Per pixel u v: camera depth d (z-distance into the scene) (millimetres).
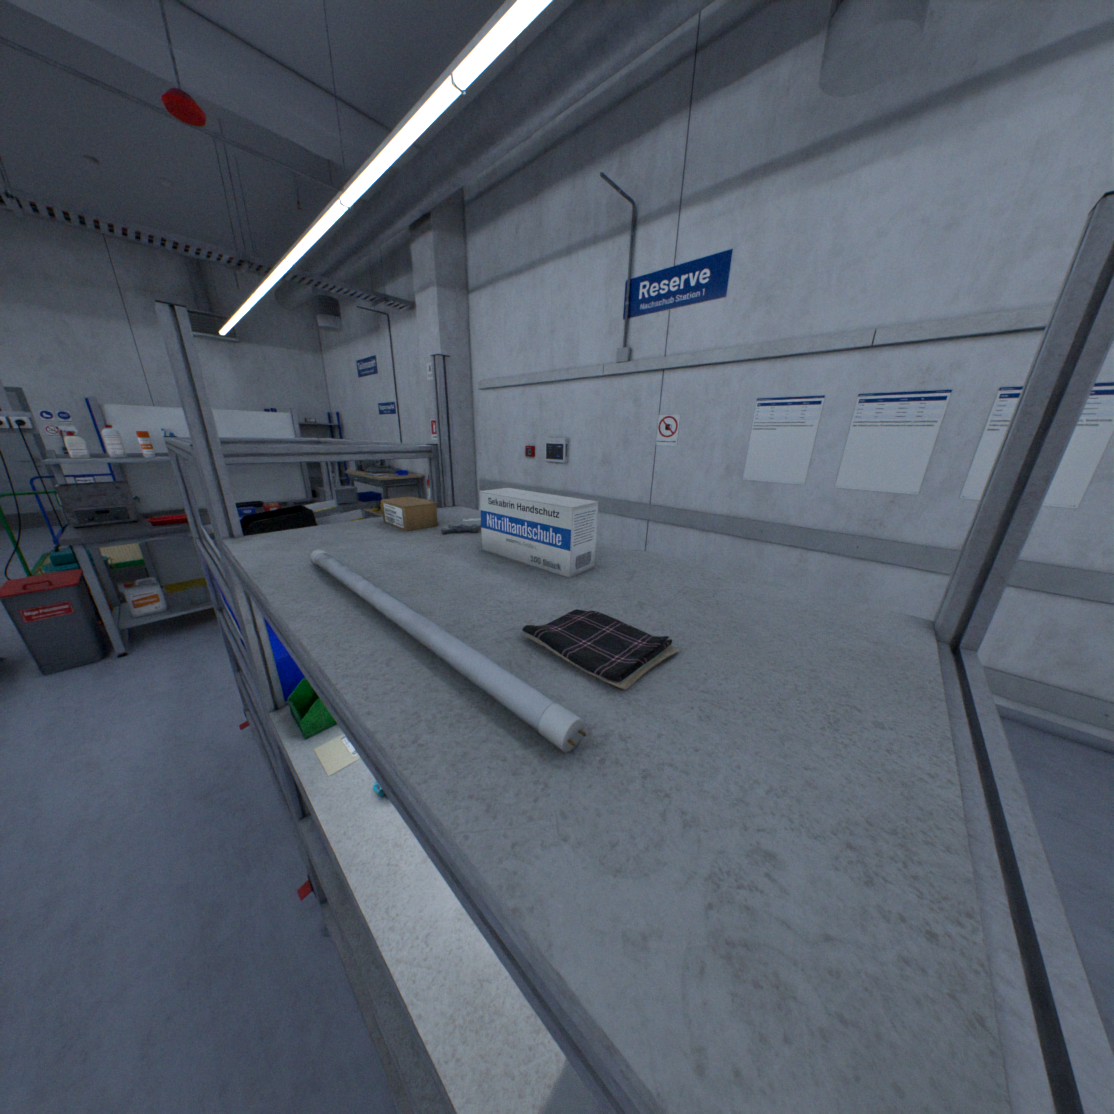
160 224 5498
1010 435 392
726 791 247
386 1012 705
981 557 423
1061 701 2051
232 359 7175
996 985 169
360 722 307
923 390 2166
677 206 2829
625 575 628
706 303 2837
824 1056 141
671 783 252
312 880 1138
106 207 5098
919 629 466
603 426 3694
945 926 180
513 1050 428
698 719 310
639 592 560
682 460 3225
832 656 404
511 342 4292
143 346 6332
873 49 1498
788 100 2289
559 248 3599
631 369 3309
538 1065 418
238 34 2829
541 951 169
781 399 2640
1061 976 173
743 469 2911
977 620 436
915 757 277
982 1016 152
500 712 313
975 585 439
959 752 297
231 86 2927
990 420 2018
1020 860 220
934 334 2056
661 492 3424
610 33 2089
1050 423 378
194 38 2701
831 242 2295
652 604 521
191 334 691
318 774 766
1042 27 1676
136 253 6062
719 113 2534
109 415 2820
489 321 4461
